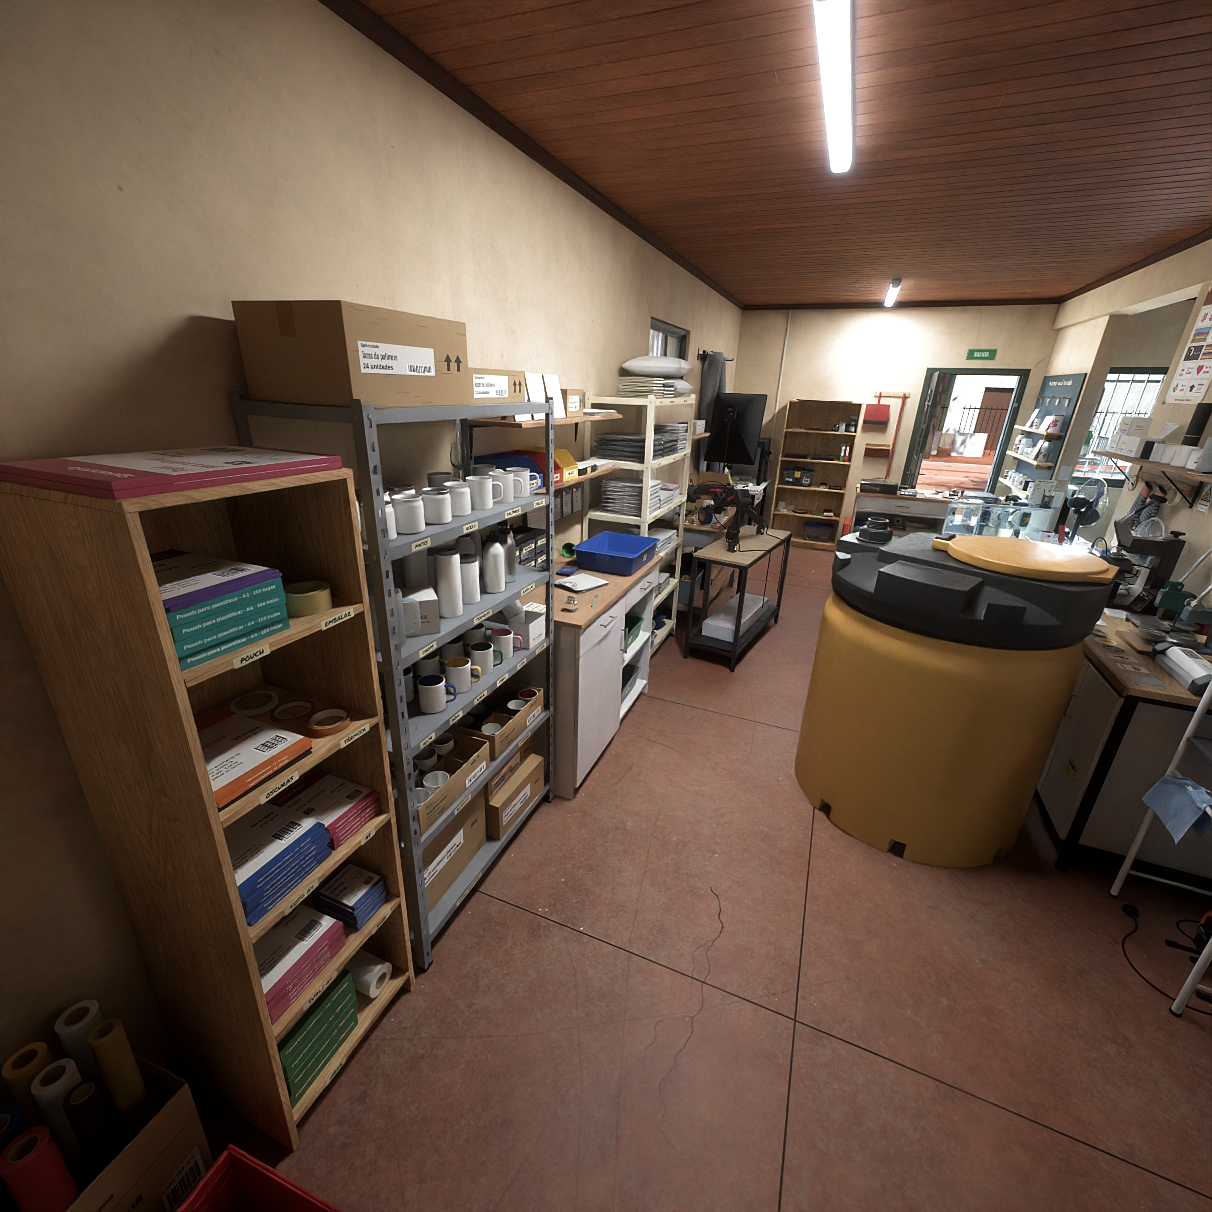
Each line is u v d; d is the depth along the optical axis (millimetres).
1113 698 2149
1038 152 2308
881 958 1976
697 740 3128
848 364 6480
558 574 2868
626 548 3274
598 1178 1414
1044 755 2261
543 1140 1478
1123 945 2065
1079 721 2368
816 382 6656
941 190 2746
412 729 1681
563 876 2241
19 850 1168
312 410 1290
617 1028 1730
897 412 6453
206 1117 1507
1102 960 2014
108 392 1170
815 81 1814
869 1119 1549
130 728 1068
